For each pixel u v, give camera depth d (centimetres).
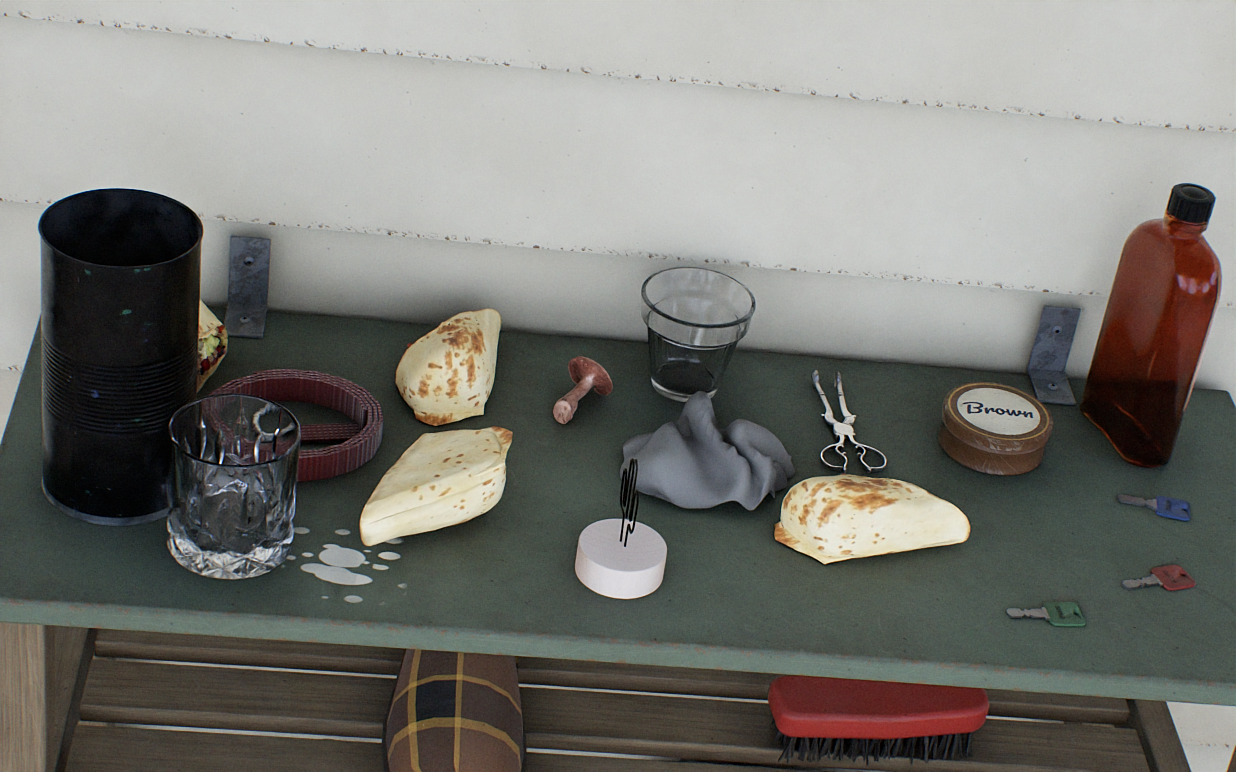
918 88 176.9
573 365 178.4
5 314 184.3
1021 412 178.9
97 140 176.6
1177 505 176.5
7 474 162.0
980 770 185.5
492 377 177.0
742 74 175.6
